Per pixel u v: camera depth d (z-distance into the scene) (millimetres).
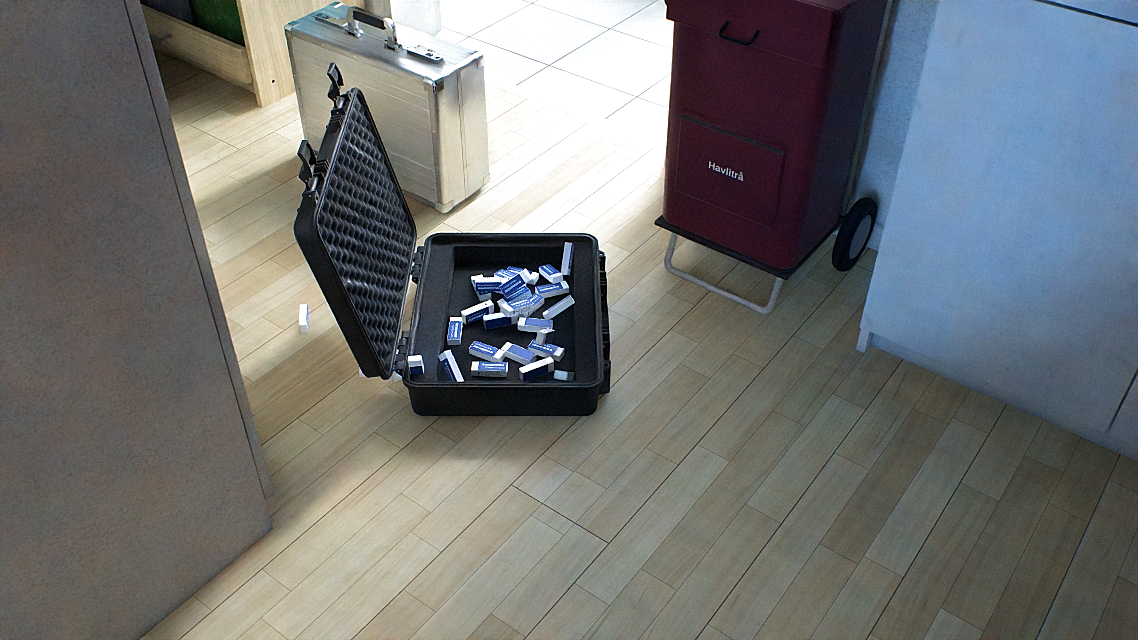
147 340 1322
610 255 2262
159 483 1440
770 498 1748
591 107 2759
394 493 1751
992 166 1641
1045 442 1850
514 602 1589
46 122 1093
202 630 1547
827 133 1855
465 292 2102
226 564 1630
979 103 1600
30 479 1258
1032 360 1780
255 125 2676
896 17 1989
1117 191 1540
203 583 1602
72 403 1265
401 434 1854
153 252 1274
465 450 1826
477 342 1964
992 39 1536
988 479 1783
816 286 2185
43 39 1054
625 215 2379
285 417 1884
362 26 2336
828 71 1745
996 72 1558
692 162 1996
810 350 2032
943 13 1561
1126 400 1711
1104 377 1713
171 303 1330
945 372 1969
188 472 1478
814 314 2116
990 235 1706
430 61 2202
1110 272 1612
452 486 1763
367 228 1880
